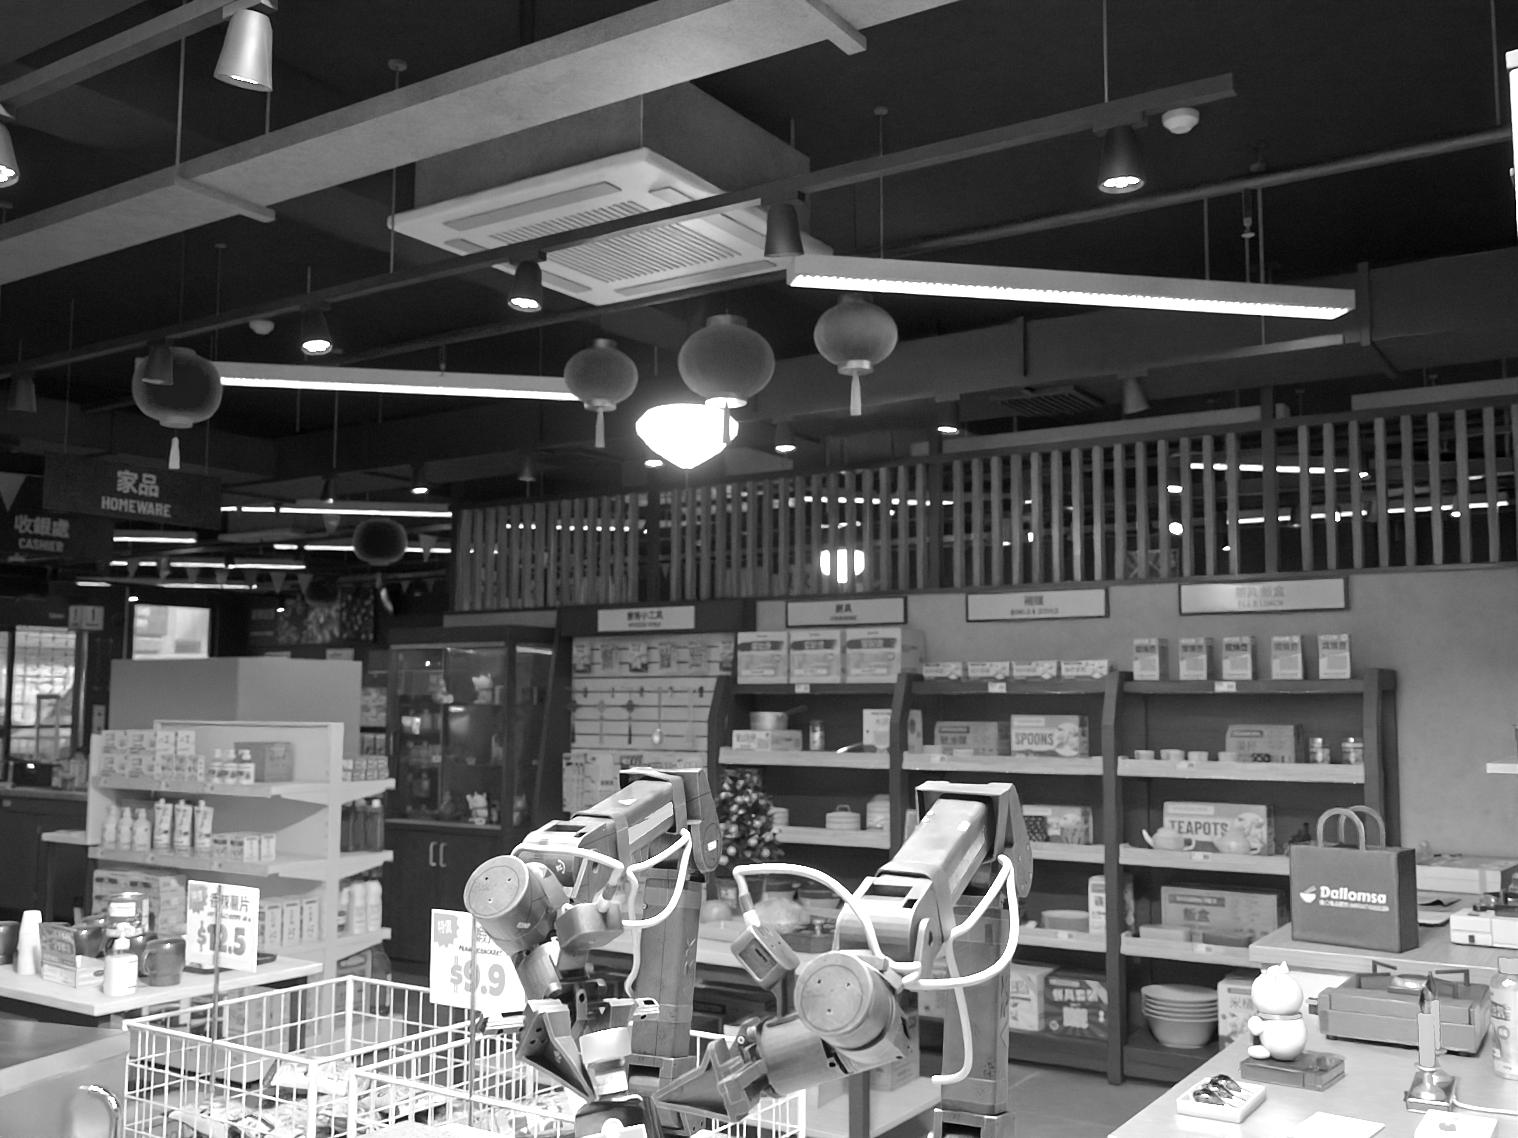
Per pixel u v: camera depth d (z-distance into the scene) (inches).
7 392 250.18
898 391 216.88
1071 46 151.79
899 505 258.67
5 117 107.51
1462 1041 100.90
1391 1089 92.53
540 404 256.82
